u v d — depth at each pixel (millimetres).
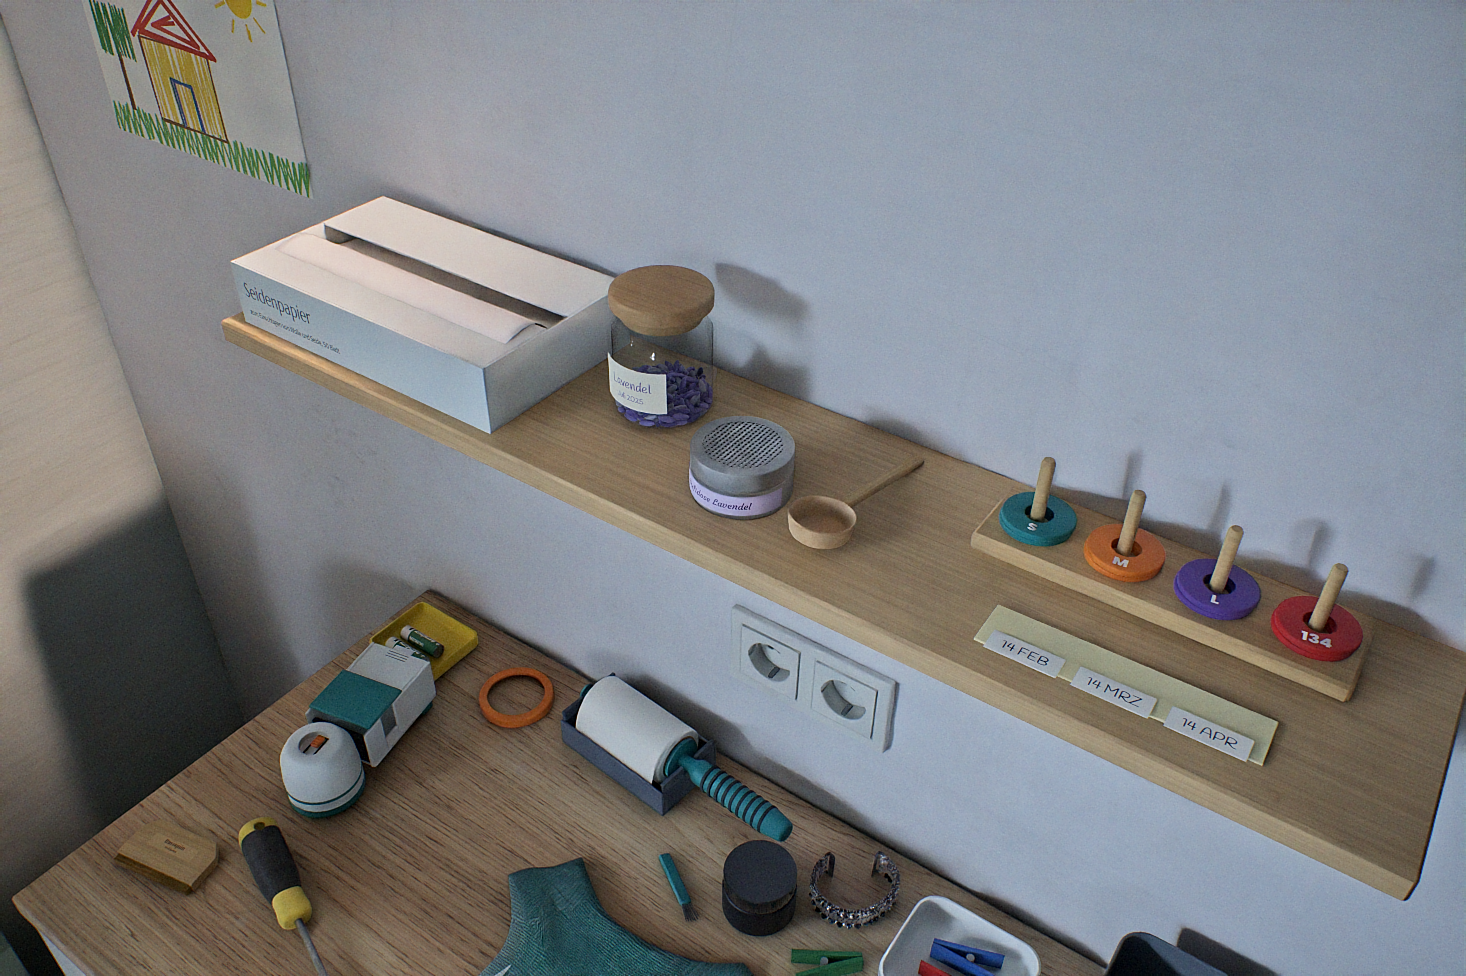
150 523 1561
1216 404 635
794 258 753
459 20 821
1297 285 579
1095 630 629
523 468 746
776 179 730
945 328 712
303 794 995
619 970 895
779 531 692
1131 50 569
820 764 1008
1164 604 628
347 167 979
